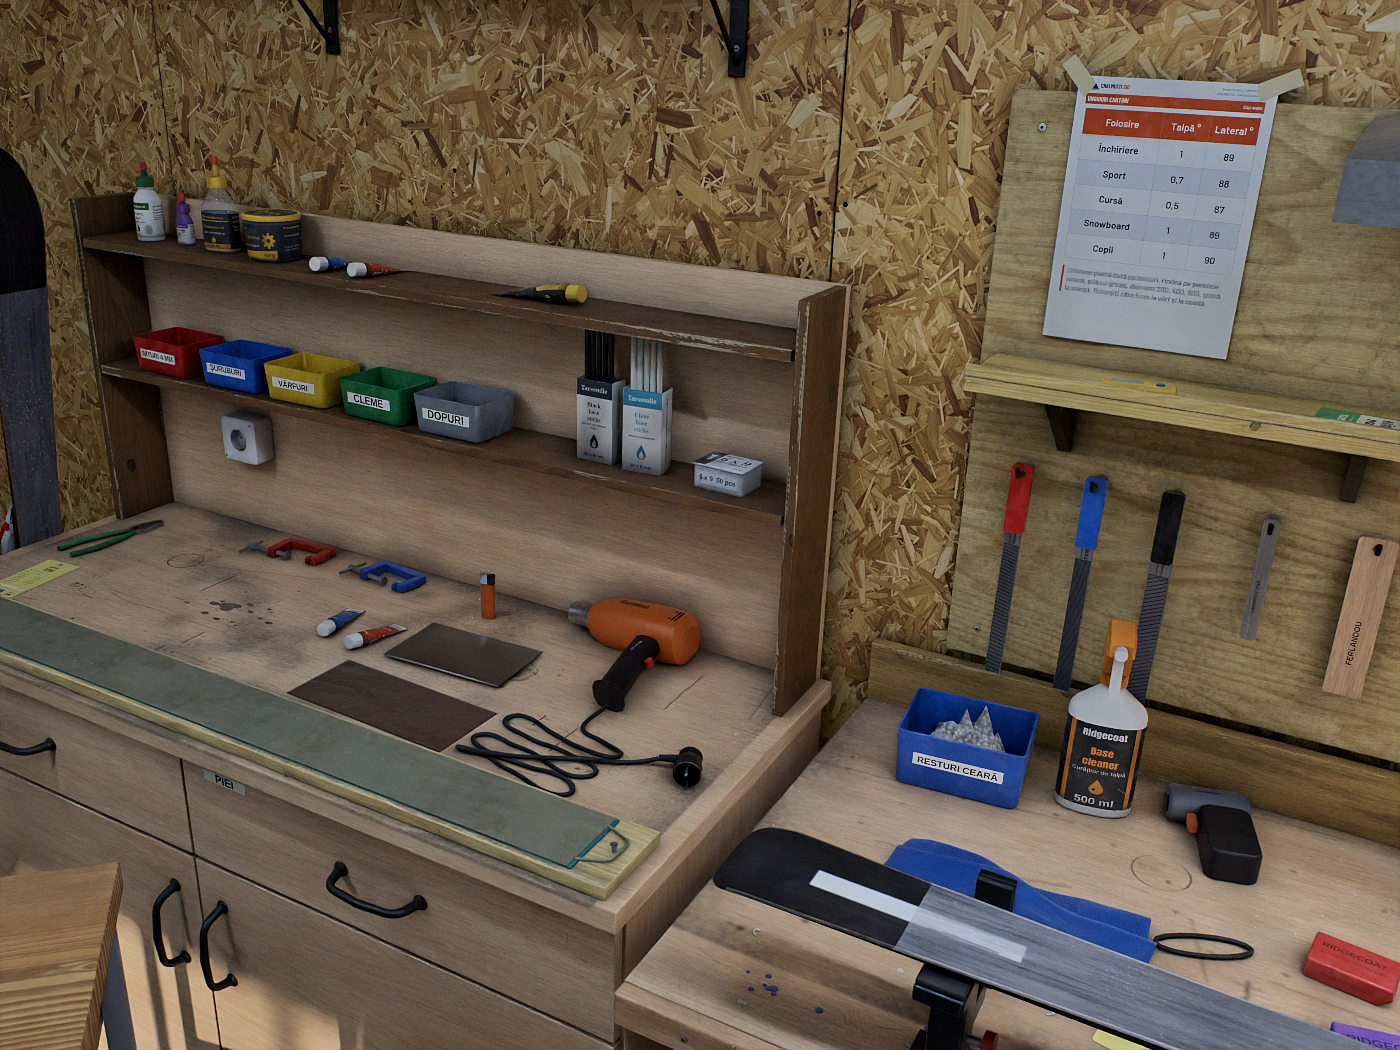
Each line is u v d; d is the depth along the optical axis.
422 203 1.937
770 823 1.492
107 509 2.569
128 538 2.223
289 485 2.229
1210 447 1.470
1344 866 1.454
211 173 2.132
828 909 1.076
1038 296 1.510
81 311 2.410
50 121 2.284
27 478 2.142
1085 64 1.423
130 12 2.104
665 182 1.726
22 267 2.016
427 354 1.979
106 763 1.760
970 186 1.528
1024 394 1.413
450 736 1.647
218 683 1.714
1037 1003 0.990
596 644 1.907
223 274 2.142
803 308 1.515
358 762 1.545
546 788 1.544
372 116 1.931
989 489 1.617
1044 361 1.519
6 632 1.831
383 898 1.552
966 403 1.617
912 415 1.658
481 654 1.847
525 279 1.844
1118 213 1.434
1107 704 1.481
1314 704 1.505
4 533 2.194
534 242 1.860
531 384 1.899
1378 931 1.348
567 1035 1.465
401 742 1.591
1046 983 1.005
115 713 1.671
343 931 1.614
